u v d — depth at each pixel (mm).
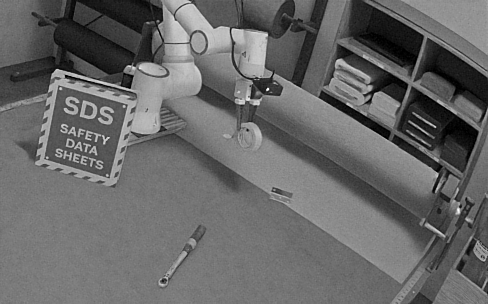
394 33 3254
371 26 3347
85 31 4356
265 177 2425
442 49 3058
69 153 2189
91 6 4188
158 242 2014
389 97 3075
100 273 1861
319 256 2084
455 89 2907
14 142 2334
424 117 2914
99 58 4247
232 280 1923
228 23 3491
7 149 2291
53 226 1996
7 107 2513
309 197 2366
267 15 3313
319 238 2167
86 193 2159
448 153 2856
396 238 2245
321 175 2502
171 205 2182
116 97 2055
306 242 2136
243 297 1869
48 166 2232
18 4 4681
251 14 3380
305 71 3619
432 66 3092
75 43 4357
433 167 3163
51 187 2154
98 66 4290
